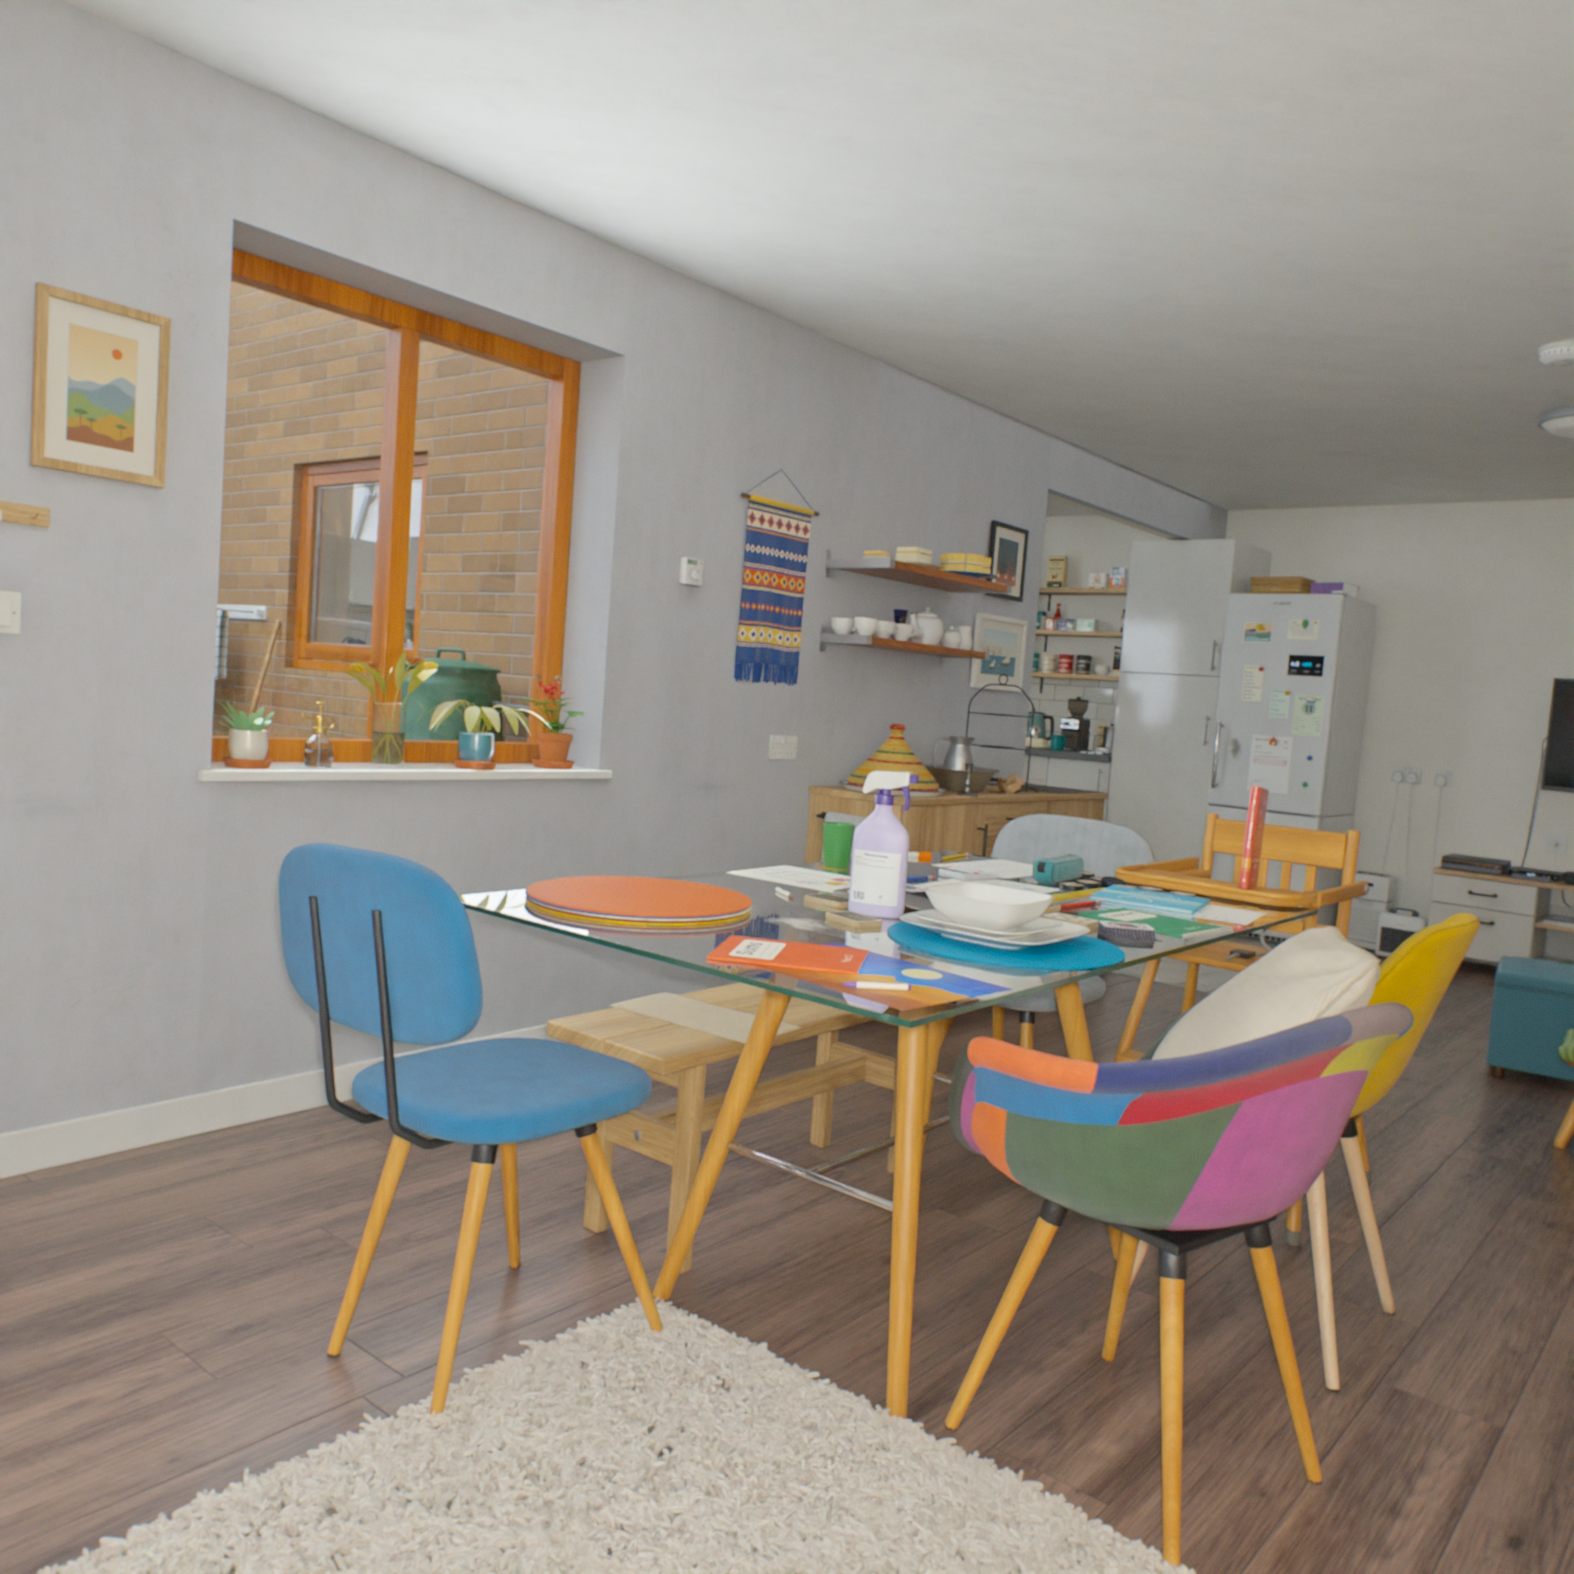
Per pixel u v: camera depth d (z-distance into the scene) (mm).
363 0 2458
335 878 1904
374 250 3128
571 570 3943
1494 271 3425
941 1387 2128
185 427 2821
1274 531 7350
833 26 2419
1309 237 3278
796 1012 2745
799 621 4530
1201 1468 1956
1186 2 2254
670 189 3270
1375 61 2406
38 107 2542
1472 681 6708
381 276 3198
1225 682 6864
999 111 2711
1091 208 3191
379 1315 2227
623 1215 2171
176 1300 2229
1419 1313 2541
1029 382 4918
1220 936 2340
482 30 2536
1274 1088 1664
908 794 2253
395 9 2482
